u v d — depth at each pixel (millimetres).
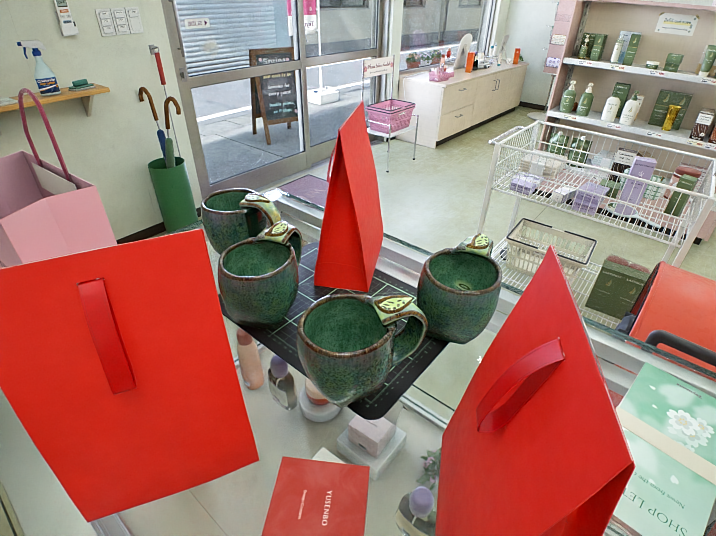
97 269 252
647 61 2345
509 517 210
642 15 2382
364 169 558
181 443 326
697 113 2418
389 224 2638
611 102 2507
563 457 180
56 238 353
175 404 310
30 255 333
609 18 2499
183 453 330
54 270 242
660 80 2469
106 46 1903
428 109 3762
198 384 312
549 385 212
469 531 255
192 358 302
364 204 548
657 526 313
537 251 1787
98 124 2012
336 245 560
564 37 4318
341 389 371
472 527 252
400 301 385
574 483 167
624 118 2502
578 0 2414
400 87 3849
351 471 309
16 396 257
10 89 1678
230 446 349
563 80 2785
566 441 182
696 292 872
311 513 283
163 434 316
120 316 269
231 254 497
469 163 3588
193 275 280
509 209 2846
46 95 1680
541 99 5268
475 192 3075
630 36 2410
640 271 1573
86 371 271
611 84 2656
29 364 254
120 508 329
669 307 851
